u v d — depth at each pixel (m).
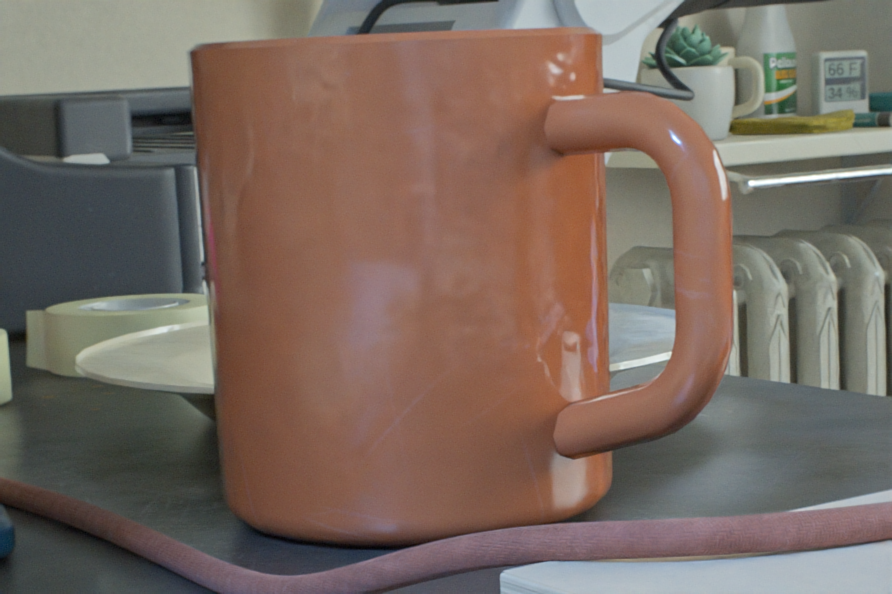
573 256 0.408
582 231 0.410
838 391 0.568
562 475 0.412
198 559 0.384
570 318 0.409
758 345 1.975
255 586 0.360
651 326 0.593
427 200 0.389
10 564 0.409
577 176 0.407
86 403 0.602
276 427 0.406
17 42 1.782
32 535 0.434
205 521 0.440
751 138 1.940
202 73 0.405
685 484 0.457
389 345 0.394
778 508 0.429
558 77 0.399
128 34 1.841
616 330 0.594
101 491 0.476
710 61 1.891
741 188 1.826
